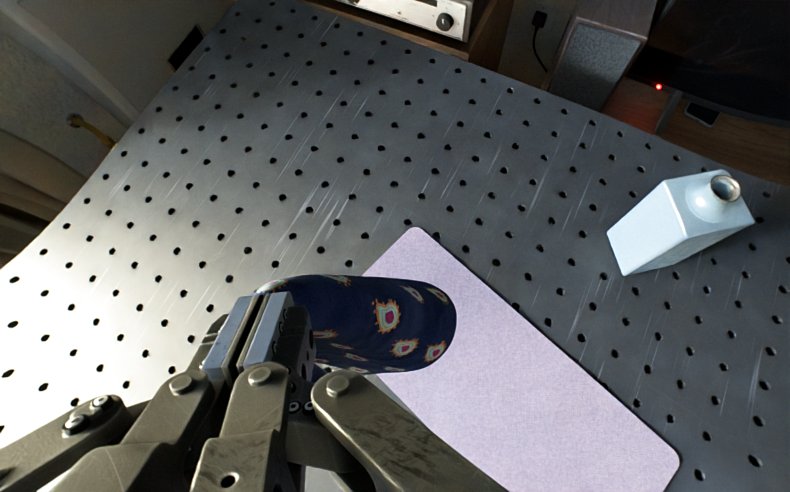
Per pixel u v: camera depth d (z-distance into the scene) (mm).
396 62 750
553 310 600
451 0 782
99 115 1262
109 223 660
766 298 599
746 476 527
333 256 634
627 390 563
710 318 591
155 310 612
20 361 592
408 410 561
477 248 633
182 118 732
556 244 633
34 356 594
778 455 535
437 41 880
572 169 685
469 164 680
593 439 541
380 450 75
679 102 987
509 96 722
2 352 597
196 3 1223
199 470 68
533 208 653
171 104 733
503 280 616
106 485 67
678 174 667
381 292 207
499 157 683
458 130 702
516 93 723
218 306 612
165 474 75
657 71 894
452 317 283
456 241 637
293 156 692
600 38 781
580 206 652
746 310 593
